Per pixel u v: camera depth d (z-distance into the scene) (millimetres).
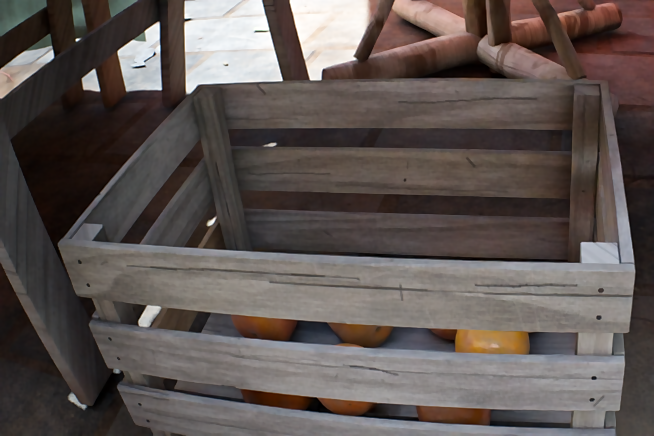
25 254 581
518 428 577
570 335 797
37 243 603
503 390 545
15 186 573
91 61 1018
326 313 512
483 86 756
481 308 504
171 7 1227
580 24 1576
